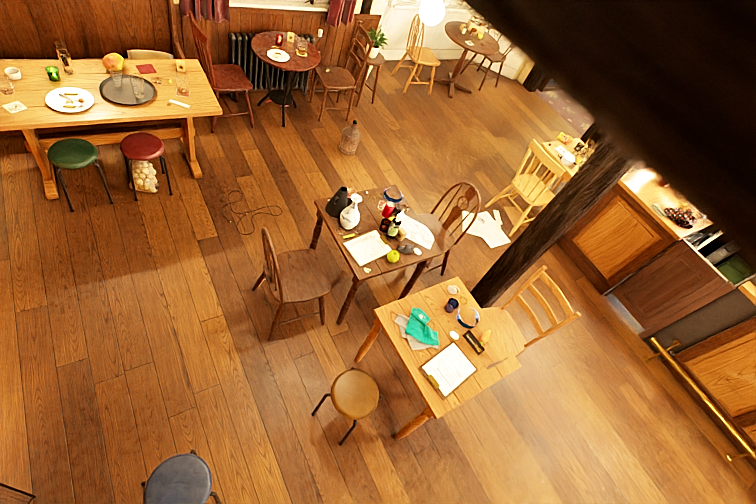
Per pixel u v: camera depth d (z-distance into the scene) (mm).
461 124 5453
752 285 3193
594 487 2965
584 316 3969
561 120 6364
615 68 214
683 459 3319
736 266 4677
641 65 204
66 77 2898
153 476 1912
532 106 6370
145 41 3625
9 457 2152
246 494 2349
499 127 5691
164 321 2803
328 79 4362
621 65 211
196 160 3678
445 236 3433
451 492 2670
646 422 3433
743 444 3320
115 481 2217
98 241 3014
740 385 3404
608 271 4097
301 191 3897
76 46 3403
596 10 216
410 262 2777
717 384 3547
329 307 3233
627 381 3639
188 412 2515
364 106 5058
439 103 5619
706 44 180
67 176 3268
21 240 2856
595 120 243
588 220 4144
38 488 2112
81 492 2150
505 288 3395
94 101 2837
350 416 2340
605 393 3493
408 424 2559
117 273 2911
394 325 2445
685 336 3706
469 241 4143
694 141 191
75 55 3450
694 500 3128
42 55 3338
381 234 2848
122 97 2930
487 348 2536
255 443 2518
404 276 3635
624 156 2266
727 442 3547
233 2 3735
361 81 5225
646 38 199
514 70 6635
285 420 2645
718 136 183
